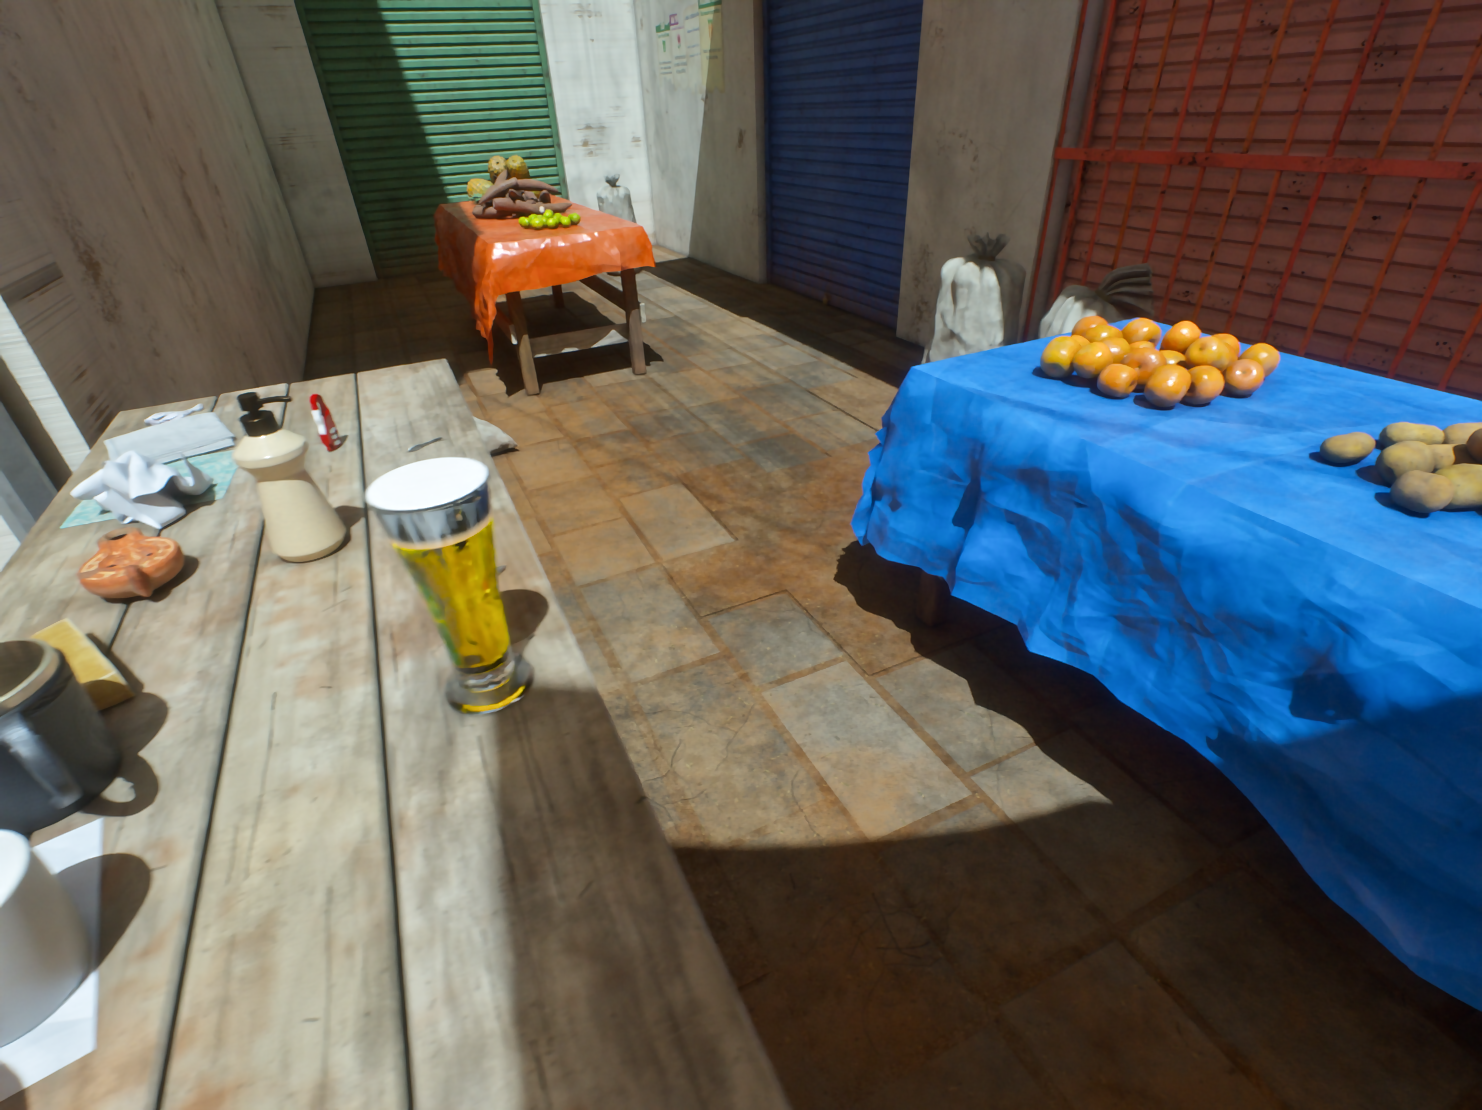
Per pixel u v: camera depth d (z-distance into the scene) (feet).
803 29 13.778
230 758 1.731
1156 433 3.955
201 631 2.173
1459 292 6.463
